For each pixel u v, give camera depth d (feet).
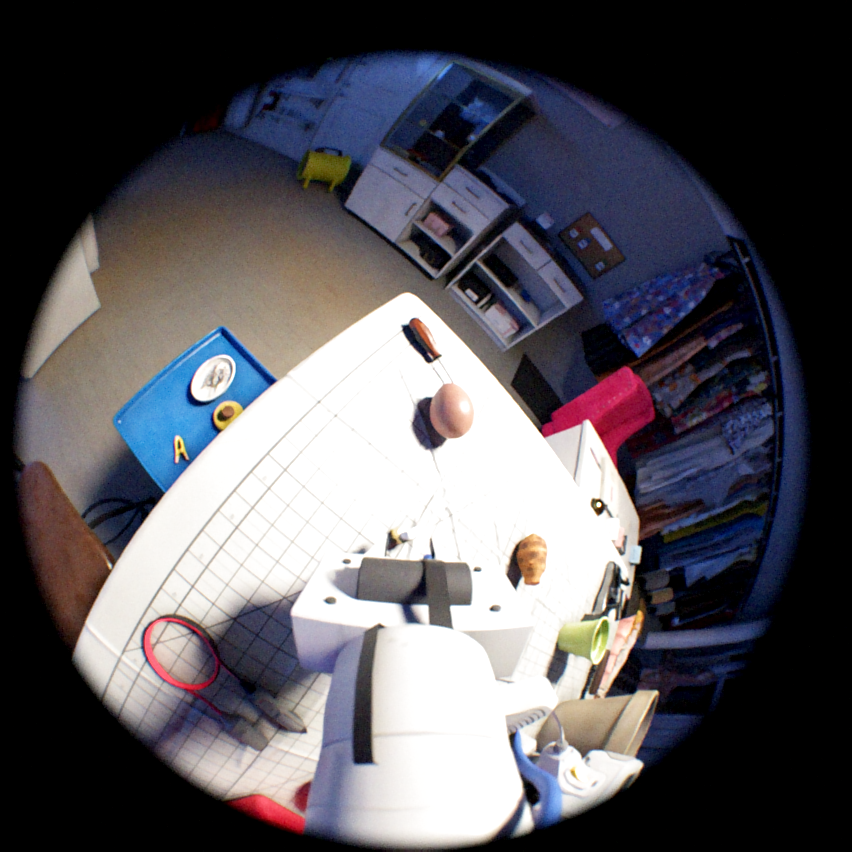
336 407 1.017
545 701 0.291
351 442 1.013
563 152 3.174
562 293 5.284
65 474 1.667
